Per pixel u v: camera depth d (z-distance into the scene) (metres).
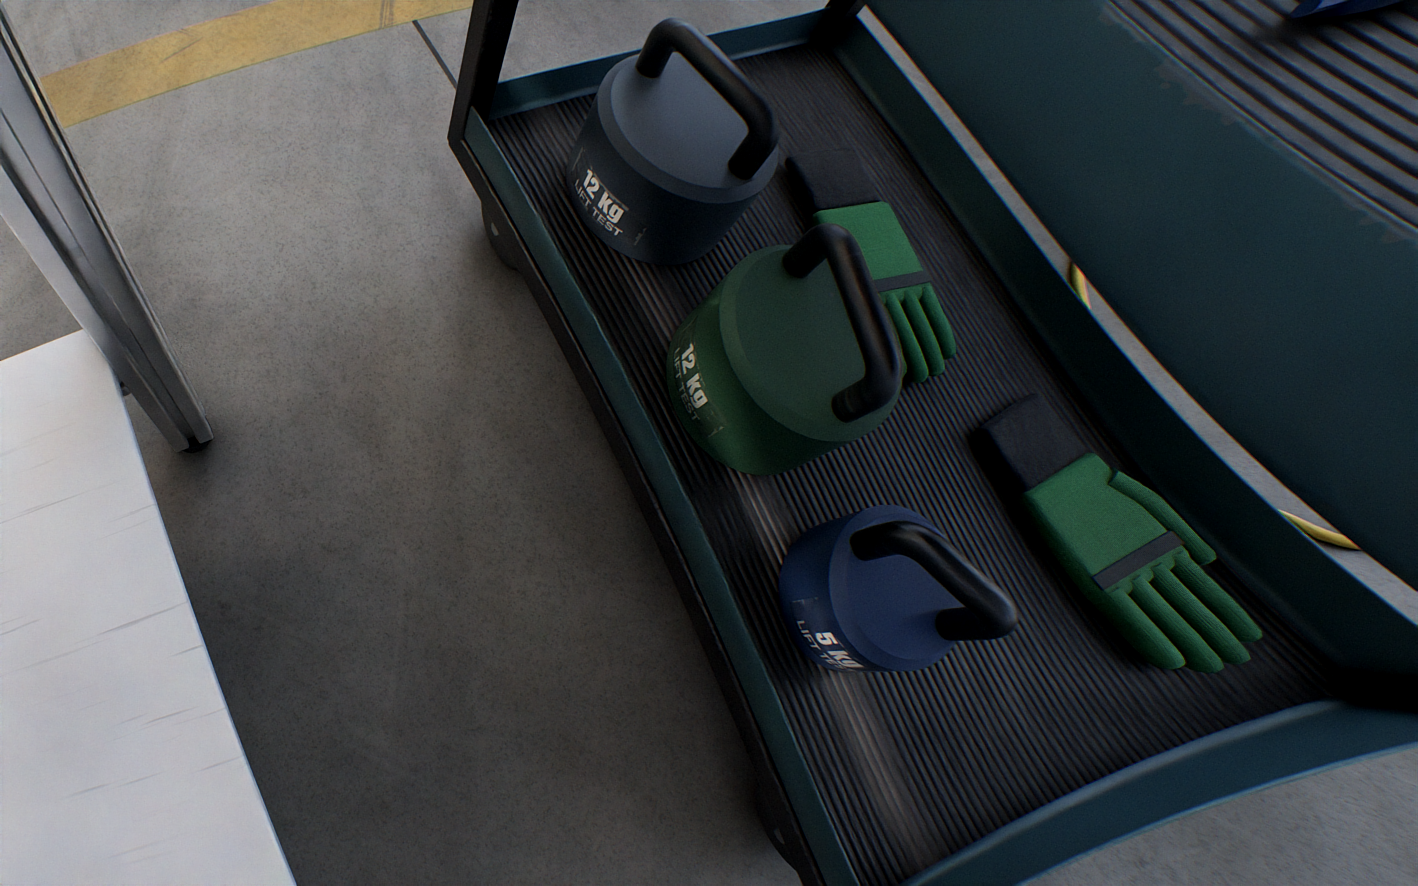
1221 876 0.600
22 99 0.260
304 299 0.765
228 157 0.818
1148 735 0.481
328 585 0.682
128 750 0.425
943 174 0.620
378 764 0.636
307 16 0.884
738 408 0.474
